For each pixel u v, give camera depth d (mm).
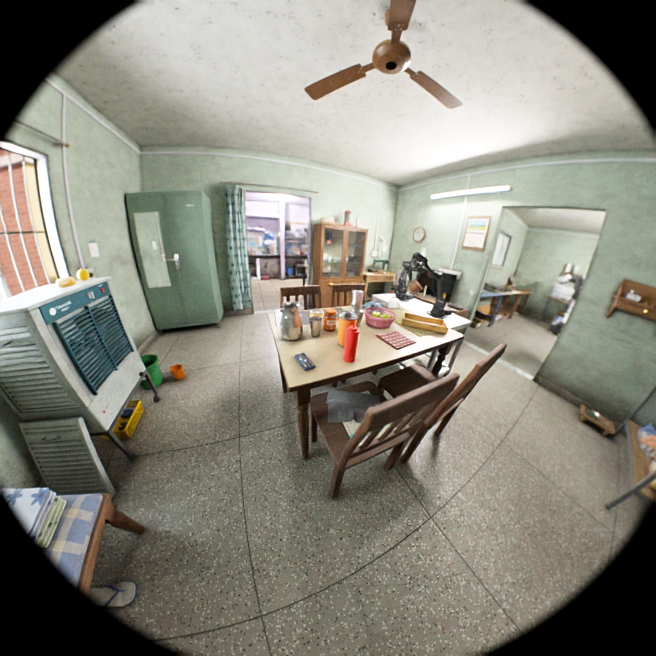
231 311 2871
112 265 1301
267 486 804
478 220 2033
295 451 1014
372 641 249
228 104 1147
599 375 1038
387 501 762
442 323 1184
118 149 1128
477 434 1111
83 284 620
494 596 306
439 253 2702
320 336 974
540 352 2261
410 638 244
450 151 1706
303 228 6054
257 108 1253
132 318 1599
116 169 1175
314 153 2206
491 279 3749
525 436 1031
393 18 346
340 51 697
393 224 3529
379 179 3003
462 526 605
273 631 269
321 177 2610
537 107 711
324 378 666
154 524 508
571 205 1108
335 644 244
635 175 562
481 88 762
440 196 2455
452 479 840
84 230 929
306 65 815
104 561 290
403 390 1015
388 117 1336
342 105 1235
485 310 3824
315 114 1378
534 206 1444
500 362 2014
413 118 1289
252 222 5381
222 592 357
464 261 2343
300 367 717
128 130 1130
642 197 568
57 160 557
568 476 676
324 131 1669
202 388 1402
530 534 481
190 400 1264
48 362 412
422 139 1598
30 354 363
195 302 2176
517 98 719
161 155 1625
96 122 763
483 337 2707
